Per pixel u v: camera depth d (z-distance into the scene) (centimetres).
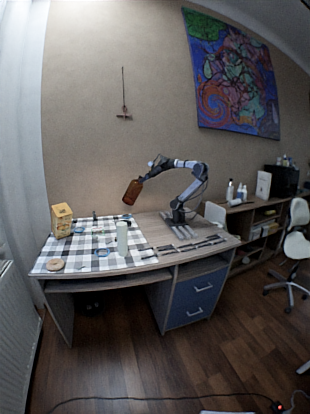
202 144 125.8
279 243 135.9
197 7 89.9
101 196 122.8
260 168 143.6
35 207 116.5
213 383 44.3
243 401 26.5
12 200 91.7
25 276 99.1
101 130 111.4
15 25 62.6
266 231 119.9
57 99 100.6
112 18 87.6
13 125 91.9
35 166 109.5
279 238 135.1
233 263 129.8
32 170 109.8
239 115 120.9
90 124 109.1
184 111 116.8
